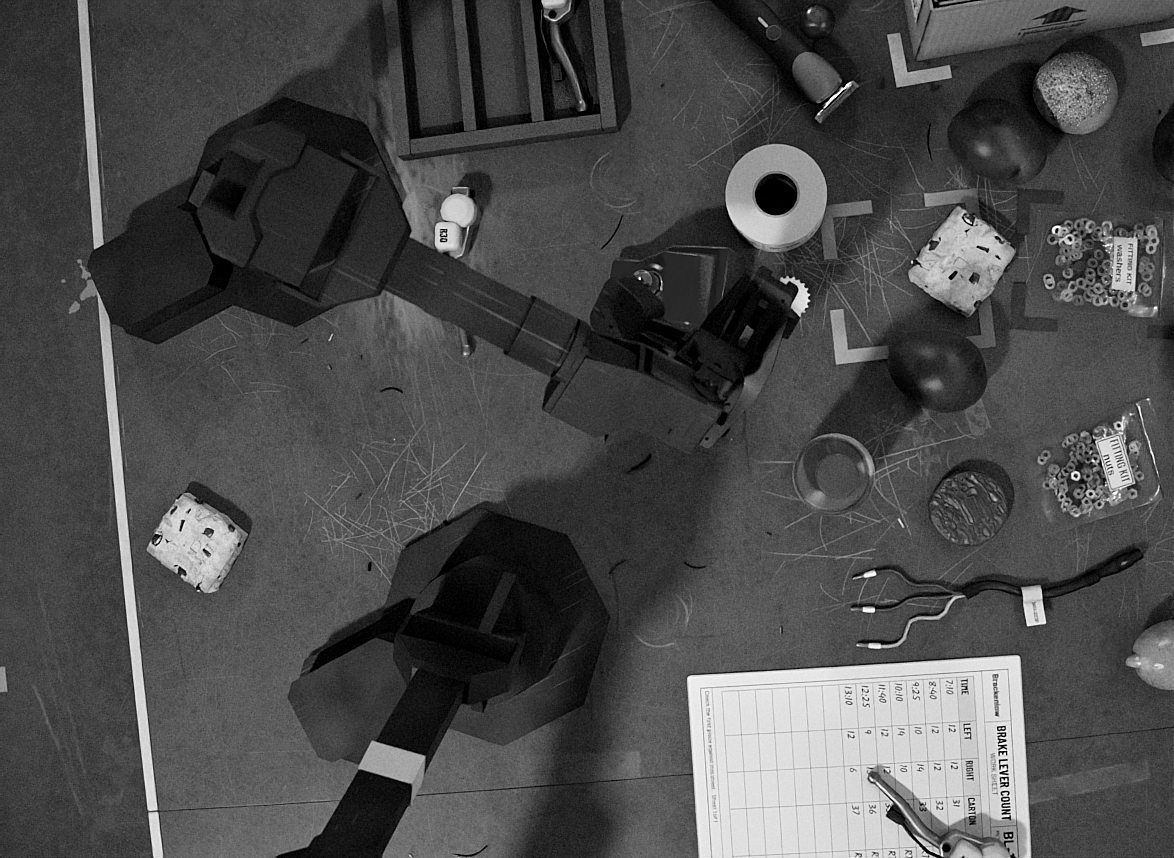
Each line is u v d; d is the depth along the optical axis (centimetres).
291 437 138.1
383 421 137.0
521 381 135.5
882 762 130.4
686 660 133.0
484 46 136.0
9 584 226.0
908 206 131.6
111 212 141.0
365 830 99.6
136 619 139.5
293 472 138.0
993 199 130.7
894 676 130.5
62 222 226.5
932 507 129.3
